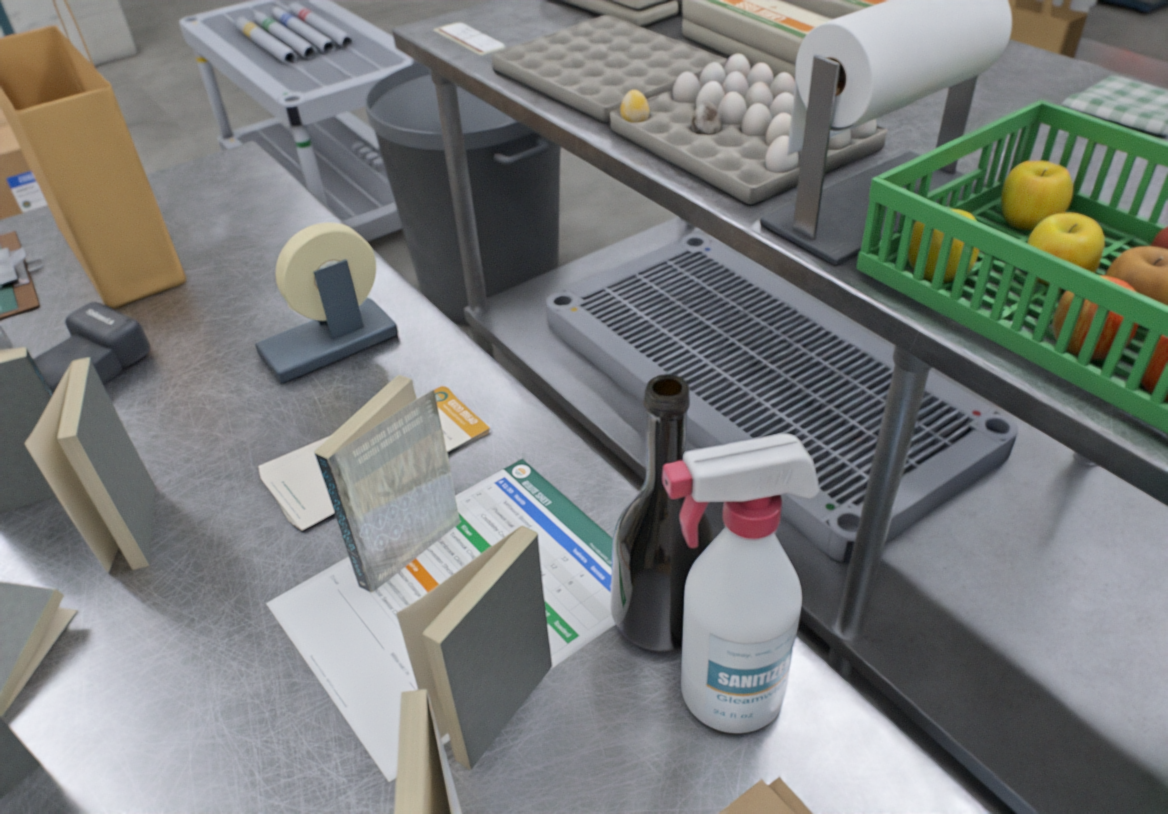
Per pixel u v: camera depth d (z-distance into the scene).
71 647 0.804
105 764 0.721
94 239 1.129
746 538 0.596
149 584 0.851
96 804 0.697
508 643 0.677
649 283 2.126
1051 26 2.729
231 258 1.265
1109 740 1.327
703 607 0.633
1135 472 0.865
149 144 3.554
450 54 1.664
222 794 0.698
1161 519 1.619
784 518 1.661
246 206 1.371
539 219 2.409
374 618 0.809
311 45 2.826
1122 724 1.344
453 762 0.707
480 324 2.161
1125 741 1.324
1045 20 2.735
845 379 1.842
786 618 0.628
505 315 2.172
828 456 1.705
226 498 0.928
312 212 1.348
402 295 1.177
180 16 4.637
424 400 0.773
